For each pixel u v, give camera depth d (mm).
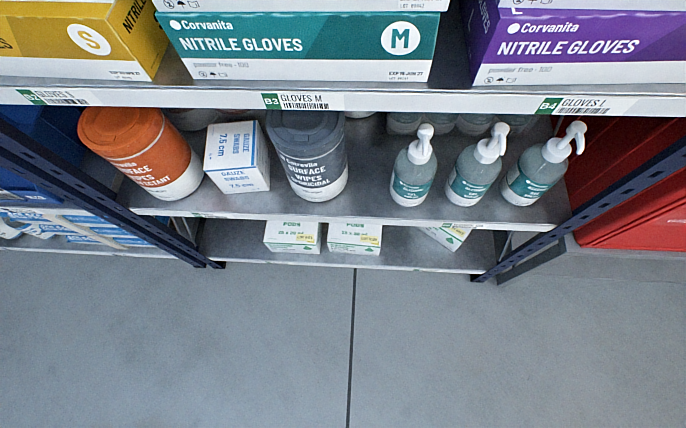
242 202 663
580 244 711
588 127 689
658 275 972
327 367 1006
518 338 1013
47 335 1083
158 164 565
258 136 616
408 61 305
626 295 1048
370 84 329
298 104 349
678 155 389
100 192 603
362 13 266
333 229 929
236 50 305
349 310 1070
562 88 316
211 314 1085
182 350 1045
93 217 802
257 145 604
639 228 607
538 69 301
